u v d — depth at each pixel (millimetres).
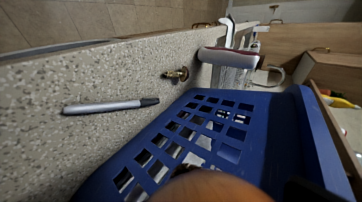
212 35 328
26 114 86
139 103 169
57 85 96
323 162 91
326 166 88
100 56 117
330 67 808
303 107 149
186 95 279
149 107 205
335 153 95
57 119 103
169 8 1218
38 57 87
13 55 349
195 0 1534
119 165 150
